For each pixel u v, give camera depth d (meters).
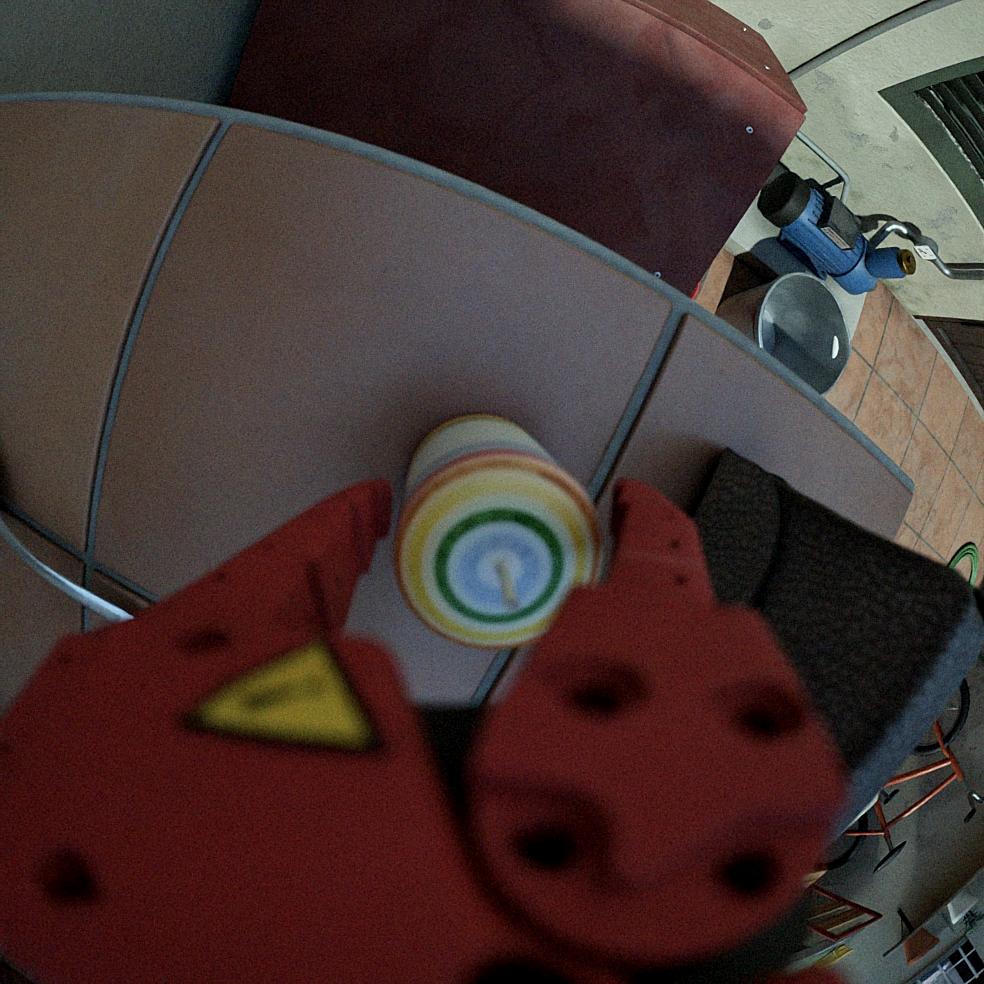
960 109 0.306
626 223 0.480
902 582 0.072
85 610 0.149
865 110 0.490
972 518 1.265
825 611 0.090
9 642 0.147
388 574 0.152
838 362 0.823
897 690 0.063
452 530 0.088
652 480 0.152
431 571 0.090
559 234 0.133
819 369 0.867
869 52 0.353
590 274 0.134
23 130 0.091
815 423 0.153
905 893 0.962
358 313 0.131
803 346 0.924
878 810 1.240
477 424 0.121
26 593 0.142
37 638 0.147
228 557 0.146
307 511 0.081
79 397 0.127
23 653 0.149
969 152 0.374
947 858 0.883
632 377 0.143
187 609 0.051
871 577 0.080
